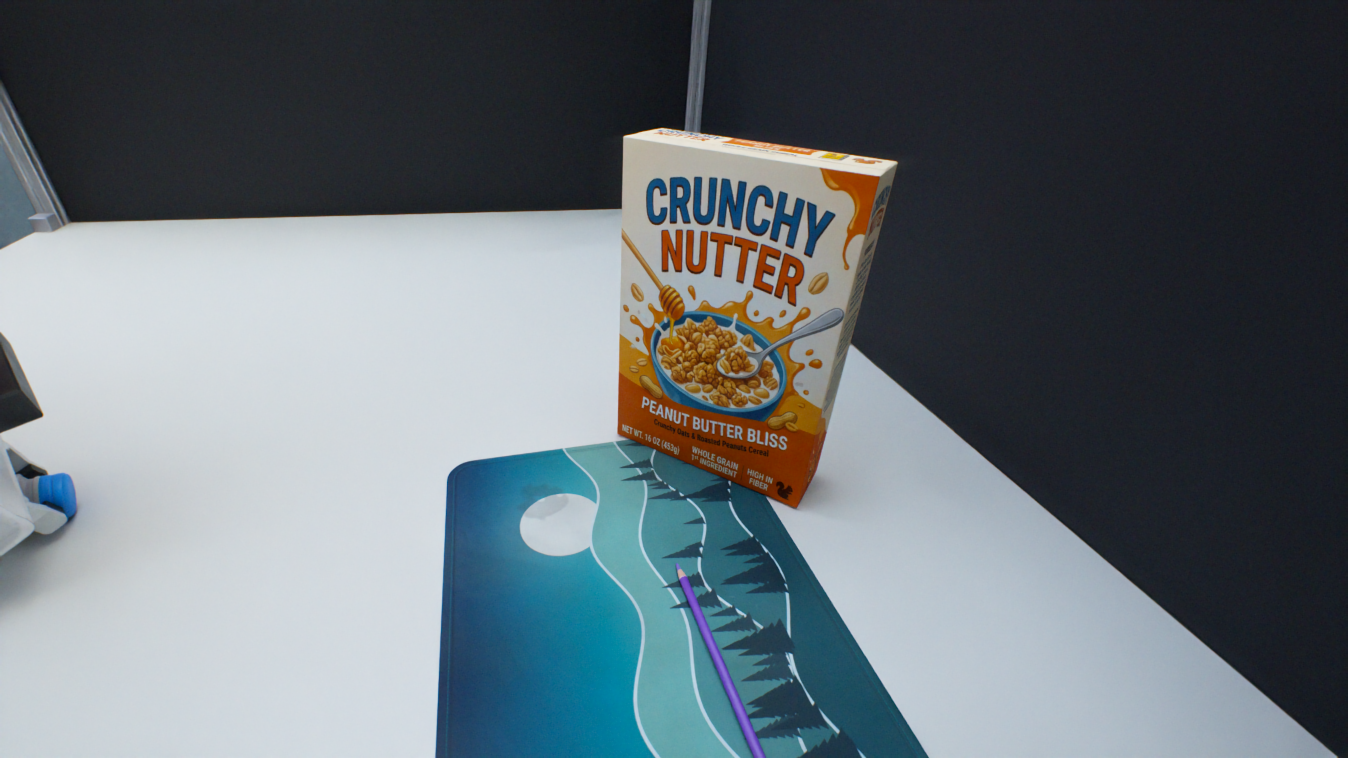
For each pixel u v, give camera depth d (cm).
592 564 46.3
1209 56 39.3
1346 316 34.2
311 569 44.7
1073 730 37.1
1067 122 49.3
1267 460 38.5
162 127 106.2
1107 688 39.7
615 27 118.0
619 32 118.7
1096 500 50.2
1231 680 40.7
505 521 49.8
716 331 48.9
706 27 120.0
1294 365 36.7
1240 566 40.6
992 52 55.7
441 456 57.0
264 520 48.7
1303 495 36.9
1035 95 51.8
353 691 36.8
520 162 126.5
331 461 55.5
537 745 34.5
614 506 52.0
